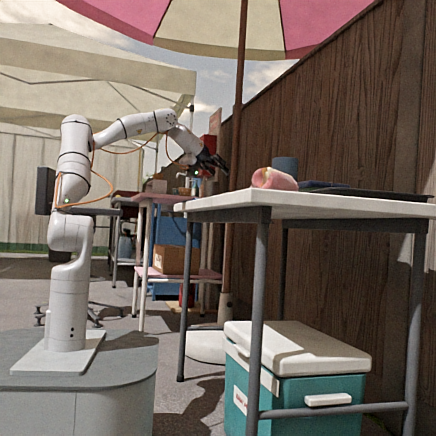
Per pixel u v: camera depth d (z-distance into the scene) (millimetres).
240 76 2138
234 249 3039
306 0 3013
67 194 1105
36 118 6256
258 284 949
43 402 836
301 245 2060
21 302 3098
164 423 1348
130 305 3204
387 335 1417
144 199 2529
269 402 1025
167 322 2716
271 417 964
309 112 2068
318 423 1029
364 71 1644
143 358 1036
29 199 7442
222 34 3358
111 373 924
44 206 2572
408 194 1012
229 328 1292
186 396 1569
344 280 1692
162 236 3450
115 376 907
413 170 1349
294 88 2251
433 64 1309
